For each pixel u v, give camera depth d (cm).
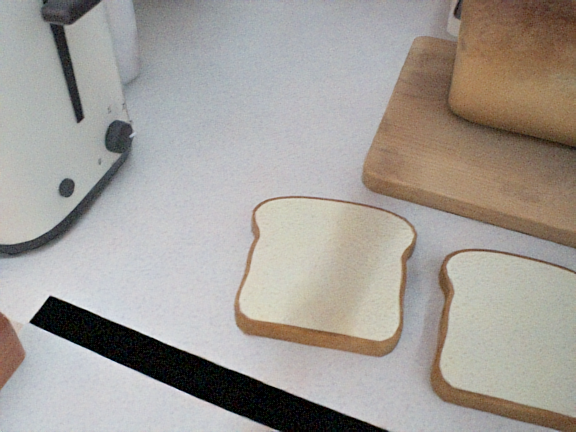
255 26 61.7
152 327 37.9
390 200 43.1
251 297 37.0
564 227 37.6
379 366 34.3
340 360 34.9
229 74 55.9
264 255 39.1
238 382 34.7
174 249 42.0
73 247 43.1
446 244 39.8
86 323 38.6
